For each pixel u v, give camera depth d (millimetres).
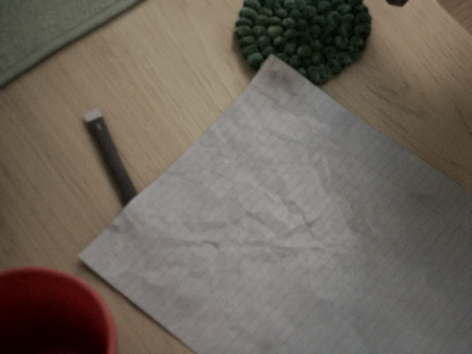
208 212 806
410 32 885
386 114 847
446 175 820
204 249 791
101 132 834
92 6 895
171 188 814
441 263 784
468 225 798
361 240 793
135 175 824
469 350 751
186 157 829
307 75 856
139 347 757
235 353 753
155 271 783
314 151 830
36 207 812
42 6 898
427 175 818
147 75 868
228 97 857
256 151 831
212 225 800
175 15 896
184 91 860
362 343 755
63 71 871
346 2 894
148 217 798
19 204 813
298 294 773
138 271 783
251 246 792
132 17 896
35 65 874
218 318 765
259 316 765
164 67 871
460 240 792
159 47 881
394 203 807
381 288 775
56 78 868
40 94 860
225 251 790
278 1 893
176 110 851
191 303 771
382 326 760
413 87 859
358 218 801
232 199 811
